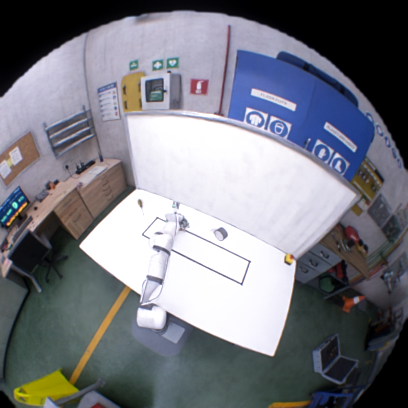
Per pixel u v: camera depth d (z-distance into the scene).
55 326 1.163
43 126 0.846
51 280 1.483
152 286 0.540
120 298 1.482
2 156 0.492
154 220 1.167
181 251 1.027
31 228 1.060
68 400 0.364
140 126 0.807
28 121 0.572
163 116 0.689
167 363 1.137
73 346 1.085
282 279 0.924
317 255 1.048
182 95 0.960
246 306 0.828
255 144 0.602
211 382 1.019
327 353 0.854
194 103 1.005
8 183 0.777
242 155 0.693
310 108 0.321
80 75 0.664
